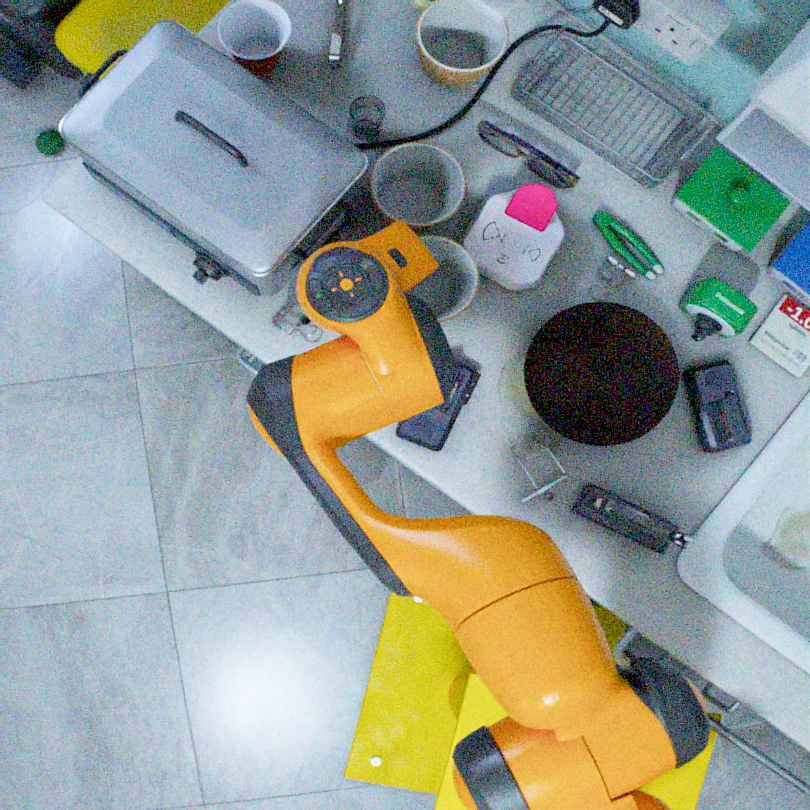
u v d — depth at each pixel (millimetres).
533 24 1435
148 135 1179
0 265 2241
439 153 1315
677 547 1418
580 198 1429
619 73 1440
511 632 914
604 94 1437
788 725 1418
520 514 1406
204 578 2243
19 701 2206
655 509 1418
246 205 1183
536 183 1426
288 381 1044
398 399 1048
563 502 1410
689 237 1436
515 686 909
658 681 960
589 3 1383
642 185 1425
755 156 1110
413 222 1409
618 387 1419
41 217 2251
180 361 2258
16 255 2245
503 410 1410
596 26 1428
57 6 1880
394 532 982
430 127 1419
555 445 1412
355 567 2264
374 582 2266
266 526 2256
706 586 1409
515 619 916
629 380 1420
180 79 1184
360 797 2245
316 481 1020
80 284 2251
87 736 2212
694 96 1429
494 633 920
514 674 909
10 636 2210
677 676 974
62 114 2263
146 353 2254
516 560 938
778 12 1132
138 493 2241
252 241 1183
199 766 2225
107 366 2248
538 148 1428
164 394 2253
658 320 1429
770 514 1556
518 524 966
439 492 2283
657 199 1436
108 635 2225
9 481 2224
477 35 1395
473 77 1360
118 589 2230
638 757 945
